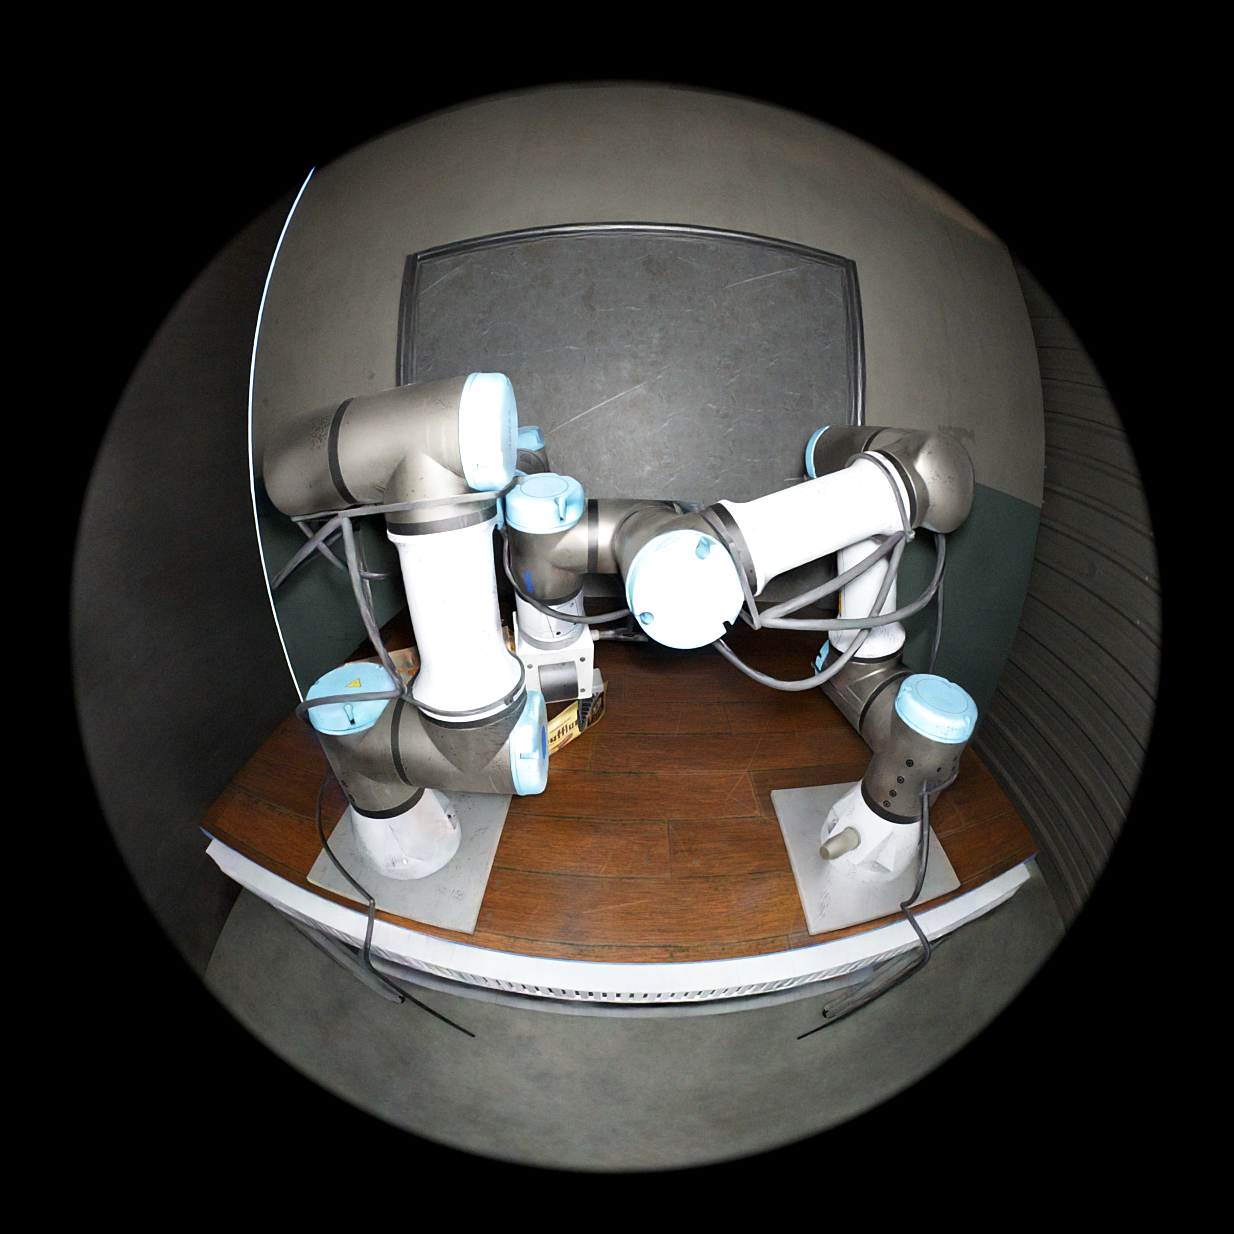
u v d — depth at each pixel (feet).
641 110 1.468
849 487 0.744
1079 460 2.116
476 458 0.674
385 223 2.146
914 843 1.029
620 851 1.362
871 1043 1.530
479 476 0.710
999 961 1.591
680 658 2.676
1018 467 2.899
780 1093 1.334
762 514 0.766
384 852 1.084
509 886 1.197
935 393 2.762
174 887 1.440
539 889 1.197
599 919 1.099
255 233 1.329
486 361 2.846
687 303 2.596
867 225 2.009
